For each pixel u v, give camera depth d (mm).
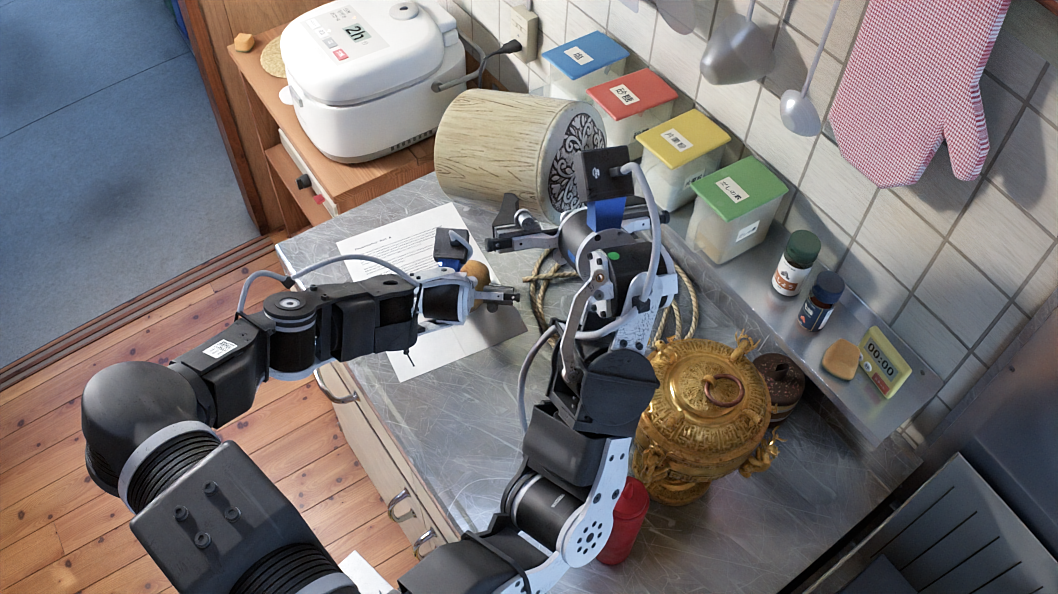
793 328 976
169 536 554
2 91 2755
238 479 584
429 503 1131
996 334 800
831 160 905
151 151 2544
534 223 716
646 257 615
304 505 1853
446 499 1040
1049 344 736
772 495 1058
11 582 1677
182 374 703
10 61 2873
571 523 636
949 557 992
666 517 1037
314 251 1278
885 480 1061
